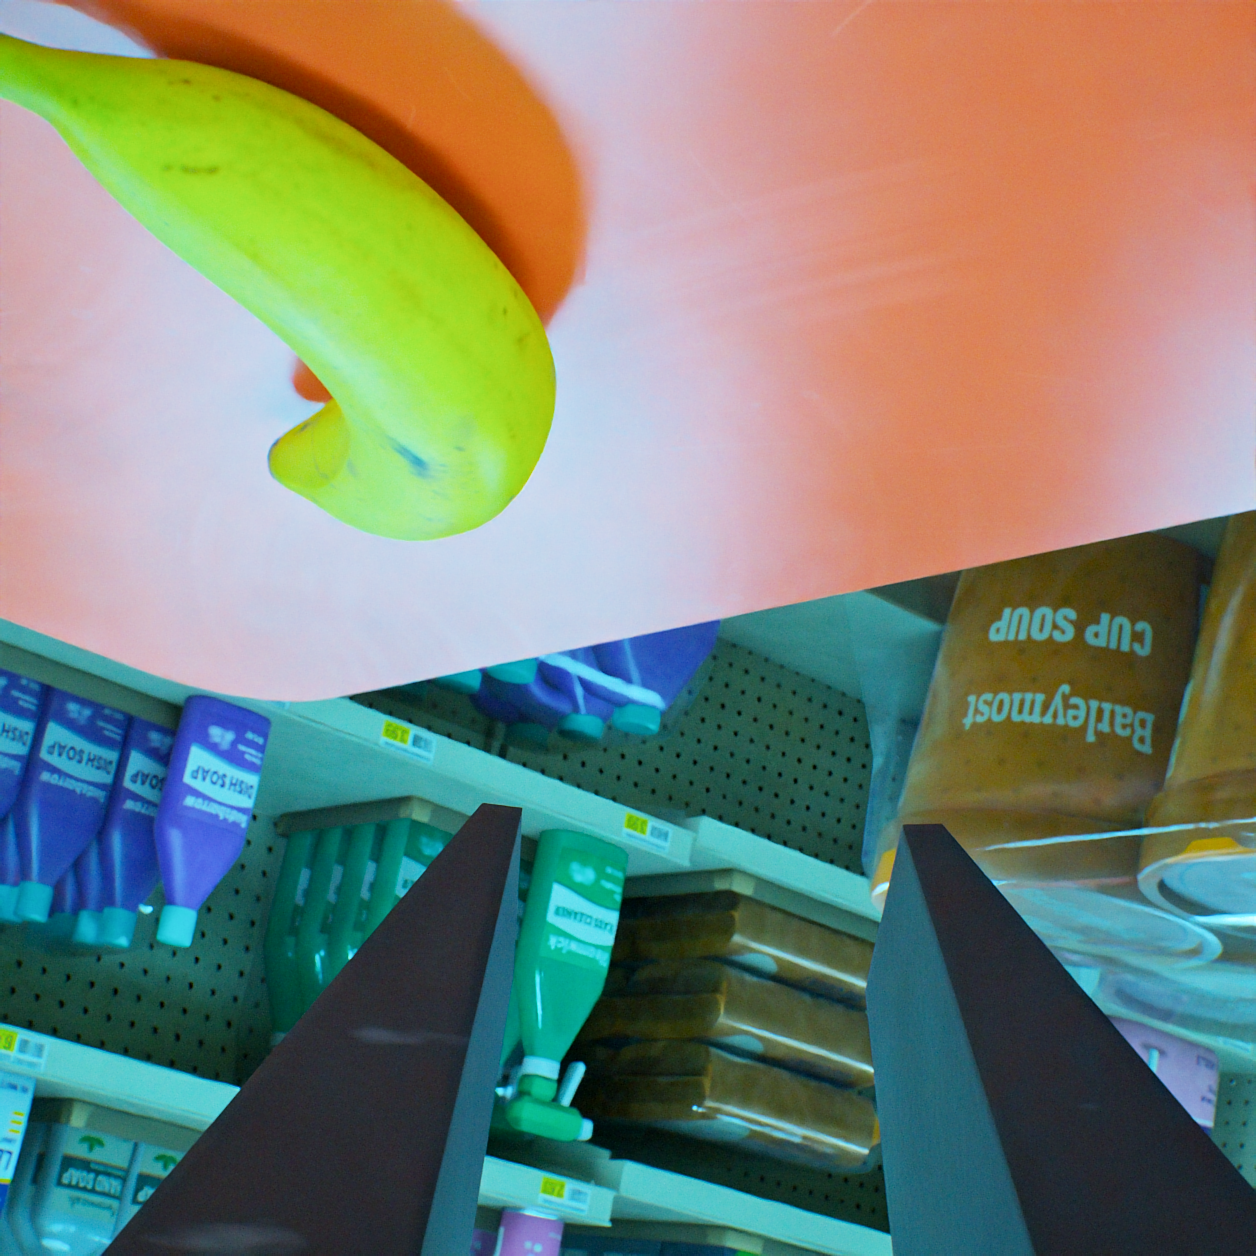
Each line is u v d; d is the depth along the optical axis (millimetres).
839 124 392
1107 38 357
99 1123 2134
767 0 363
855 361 472
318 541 625
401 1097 82
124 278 496
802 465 523
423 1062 84
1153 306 430
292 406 544
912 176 403
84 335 528
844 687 3046
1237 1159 3033
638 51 383
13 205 474
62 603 716
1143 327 438
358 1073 83
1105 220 405
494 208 440
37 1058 2017
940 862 94
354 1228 77
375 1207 78
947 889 93
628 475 546
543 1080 2334
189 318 509
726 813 2951
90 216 473
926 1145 92
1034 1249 78
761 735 3000
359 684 739
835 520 549
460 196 438
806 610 2810
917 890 93
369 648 703
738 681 2988
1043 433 487
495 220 444
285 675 744
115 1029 2439
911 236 422
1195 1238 79
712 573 595
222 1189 78
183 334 517
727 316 463
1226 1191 81
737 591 603
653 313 468
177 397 551
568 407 517
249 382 535
